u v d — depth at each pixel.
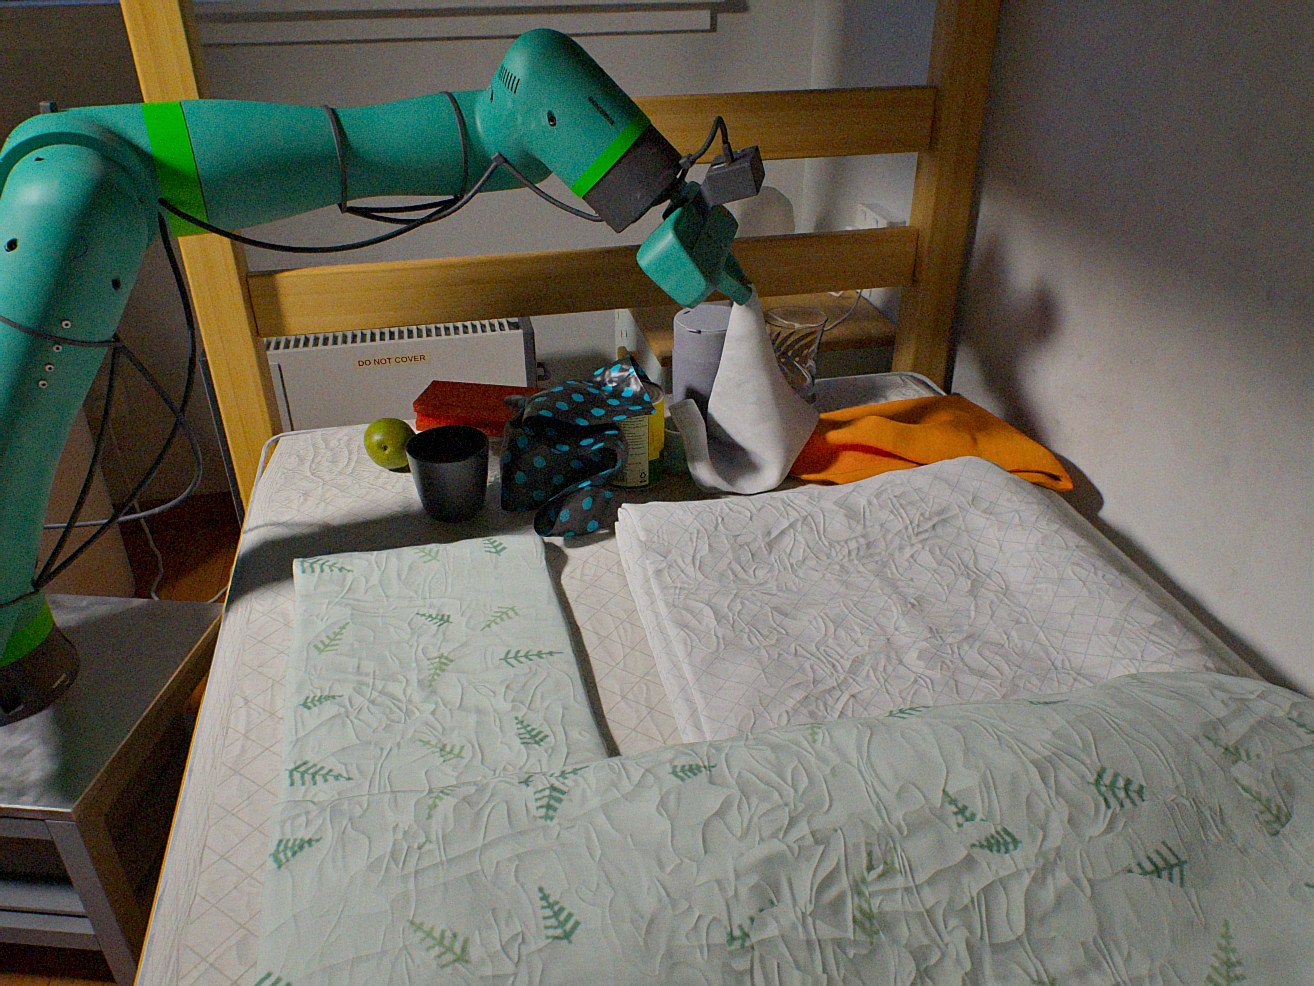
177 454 1.969
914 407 1.270
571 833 0.625
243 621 0.927
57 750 1.052
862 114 1.273
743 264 1.337
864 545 0.973
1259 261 0.907
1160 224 1.025
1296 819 0.625
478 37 1.724
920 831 0.610
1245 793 0.631
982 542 0.975
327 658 0.852
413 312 1.272
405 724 0.792
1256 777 0.638
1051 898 0.591
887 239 1.365
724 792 0.634
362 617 0.904
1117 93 1.065
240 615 0.938
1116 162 1.079
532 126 0.962
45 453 0.845
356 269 1.231
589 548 1.025
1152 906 0.589
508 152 1.029
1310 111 0.838
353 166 1.009
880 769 0.636
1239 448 0.956
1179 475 1.040
